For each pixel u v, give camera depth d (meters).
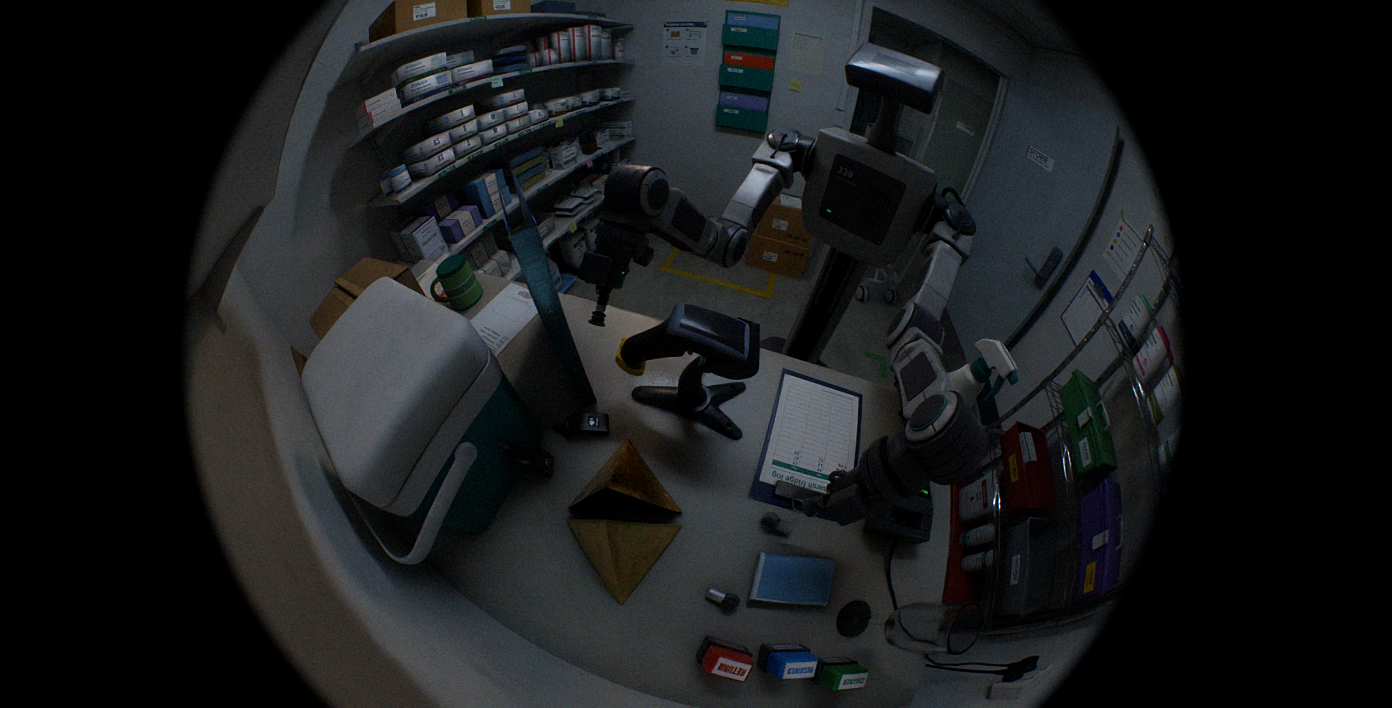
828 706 0.185
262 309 0.315
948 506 0.361
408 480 0.197
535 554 0.330
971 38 0.506
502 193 1.122
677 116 1.795
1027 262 0.806
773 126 1.652
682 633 0.279
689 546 0.355
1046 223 0.665
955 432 0.171
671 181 2.236
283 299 0.422
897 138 0.452
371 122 0.404
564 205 1.670
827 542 0.352
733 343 0.335
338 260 0.660
